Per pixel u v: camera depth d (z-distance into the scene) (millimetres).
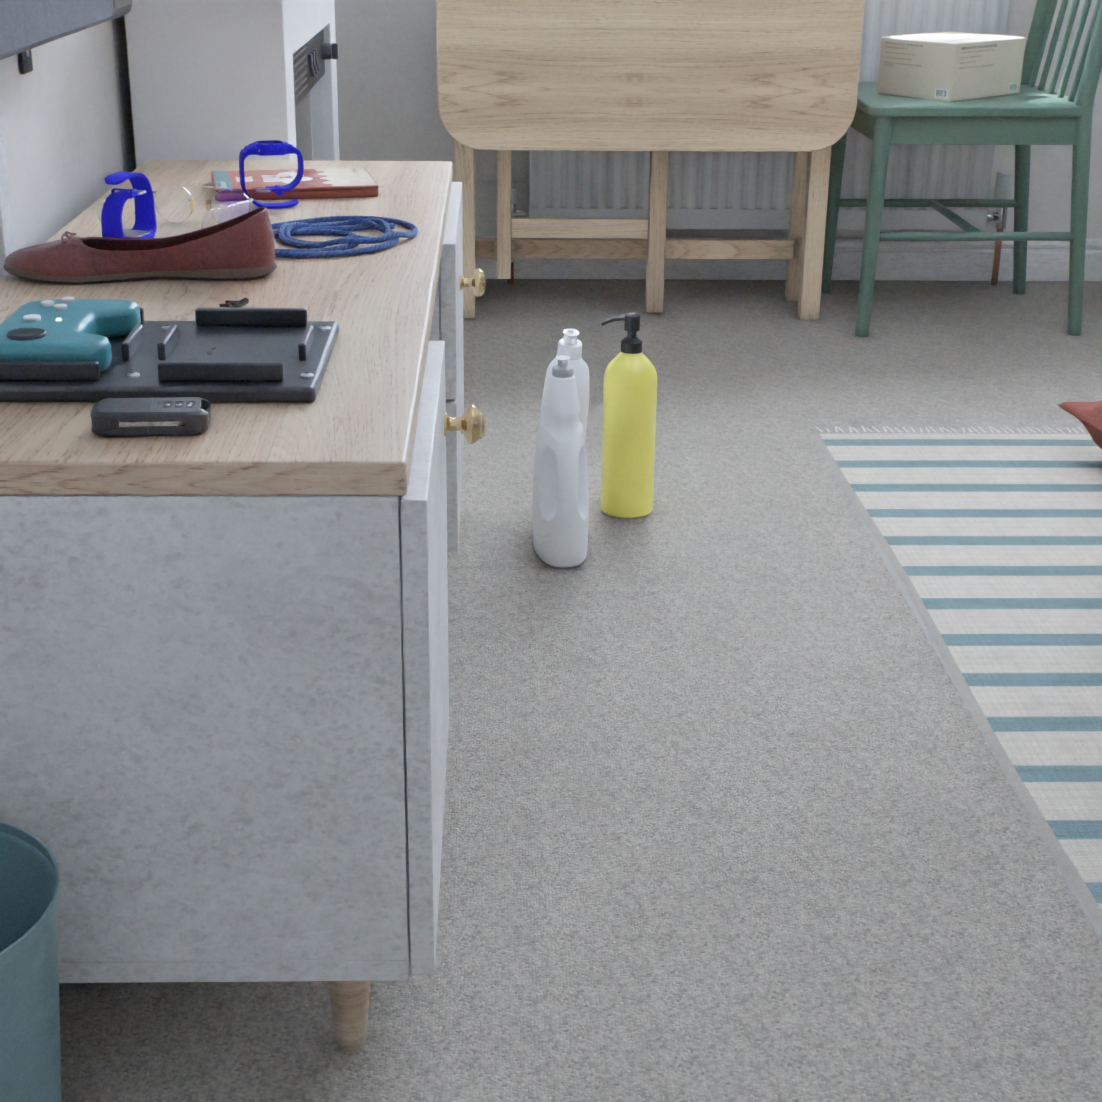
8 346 1220
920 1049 1330
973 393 3048
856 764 1759
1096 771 1745
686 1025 1355
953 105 3266
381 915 1219
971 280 3917
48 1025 1070
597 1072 1300
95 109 2173
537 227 3508
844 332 3453
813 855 1593
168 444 1123
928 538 2363
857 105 3367
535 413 2906
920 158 3733
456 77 3278
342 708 1157
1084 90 3266
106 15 1814
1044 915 1504
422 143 3786
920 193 3762
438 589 1322
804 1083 1291
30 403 1207
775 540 2356
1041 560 2290
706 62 3280
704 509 2470
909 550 2319
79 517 1102
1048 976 1420
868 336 3424
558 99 3298
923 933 1477
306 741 1166
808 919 1495
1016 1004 1384
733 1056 1319
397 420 1178
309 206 1942
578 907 1509
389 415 1189
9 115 1788
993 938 1471
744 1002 1383
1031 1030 1353
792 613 2121
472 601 2146
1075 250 3382
